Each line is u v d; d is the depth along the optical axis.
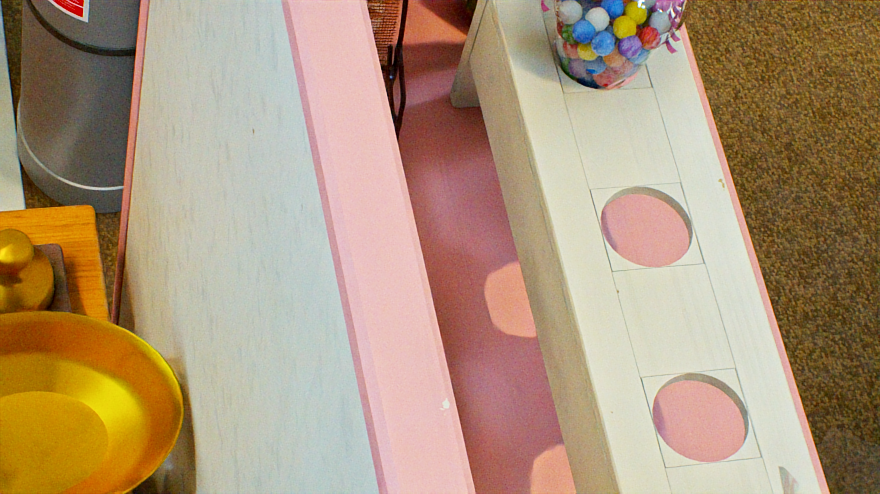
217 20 1.162
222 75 1.160
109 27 2.418
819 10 3.116
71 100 2.544
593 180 1.135
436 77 1.297
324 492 0.975
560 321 1.114
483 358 1.203
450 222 1.246
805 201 2.935
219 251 1.219
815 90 3.038
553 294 1.122
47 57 2.506
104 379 1.415
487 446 1.175
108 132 2.589
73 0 2.390
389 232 0.897
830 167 2.973
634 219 1.269
